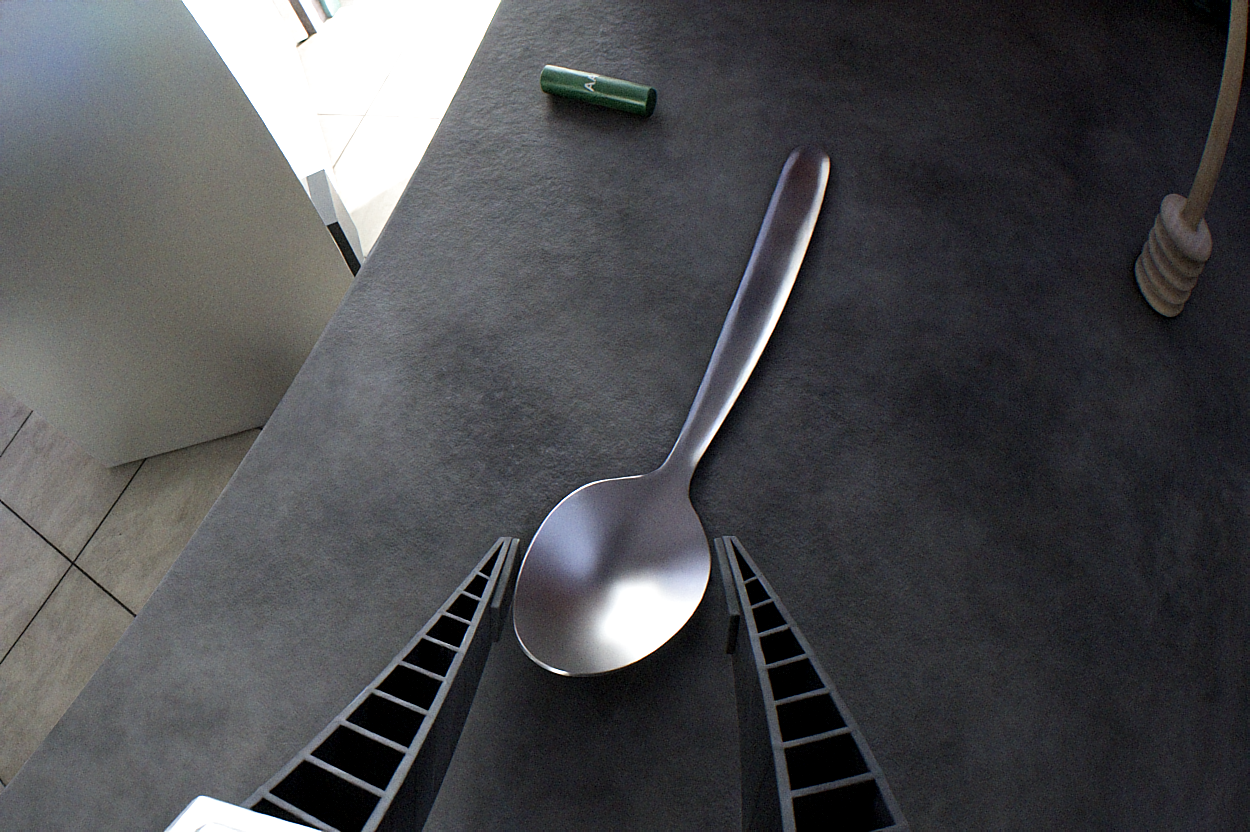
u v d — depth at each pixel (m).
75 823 0.187
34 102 0.716
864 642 0.074
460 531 0.157
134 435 1.265
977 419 0.064
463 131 0.215
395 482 0.177
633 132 0.164
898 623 0.069
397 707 0.093
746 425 0.112
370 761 0.088
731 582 0.087
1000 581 0.051
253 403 1.126
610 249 0.157
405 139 1.267
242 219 0.809
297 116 1.171
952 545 0.063
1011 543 0.051
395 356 0.196
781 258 0.116
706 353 0.126
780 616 0.071
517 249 0.181
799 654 0.062
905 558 0.072
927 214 0.083
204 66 0.645
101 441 1.300
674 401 0.129
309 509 0.192
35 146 0.767
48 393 1.191
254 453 0.216
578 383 0.150
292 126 1.079
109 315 0.999
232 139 0.715
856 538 0.083
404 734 0.093
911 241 0.086
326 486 0.192
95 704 0.207
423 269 0.203
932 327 0.078
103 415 1.224
